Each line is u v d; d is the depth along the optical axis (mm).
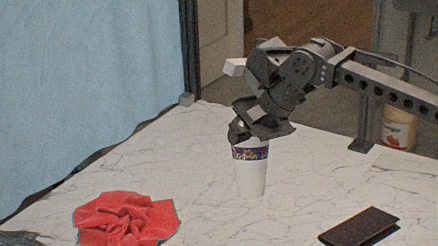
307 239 1825
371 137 3626
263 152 1392
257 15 5351
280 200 1977
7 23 1800
